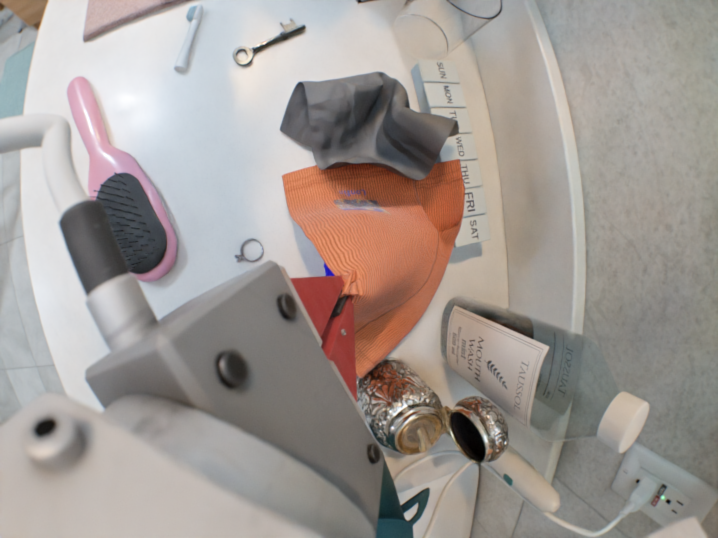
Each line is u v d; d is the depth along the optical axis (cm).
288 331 6.5
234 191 24.4
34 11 46.8
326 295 12.5
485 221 28.0
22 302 80.0
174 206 23.2
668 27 8.8
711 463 9.0
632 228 18.0
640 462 16.0
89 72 18.3
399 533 18.2
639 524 14.1
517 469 22.4
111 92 19.6
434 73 24.8
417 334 30.6
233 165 24.1
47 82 16.7
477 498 48.0
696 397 12.0
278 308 6.4
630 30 11.9
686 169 12.0
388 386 24.7
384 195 27.0
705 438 10.3
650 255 16.6
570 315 23.9
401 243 21.4
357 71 25.5
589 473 22.5
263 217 25.4
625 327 19.6
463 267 30.9
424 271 24.9
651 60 11.5
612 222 19.9
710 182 10.3
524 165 26.5
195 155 23.1
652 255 16.4
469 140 26.5
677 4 7.0
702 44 6.9
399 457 32.5
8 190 71.5
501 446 17.8
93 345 22.3
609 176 19.2
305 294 10.4
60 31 15.6
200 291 24.7
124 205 20.1
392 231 21.4
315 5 23.3
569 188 21.7
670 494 11.7
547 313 26.9
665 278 15.4
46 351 85.7
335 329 12.4
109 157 19.4
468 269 31.1
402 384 24.4
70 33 16.2
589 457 22.9
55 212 19.6
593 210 21.7
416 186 27.8
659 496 12.7
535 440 29.3
